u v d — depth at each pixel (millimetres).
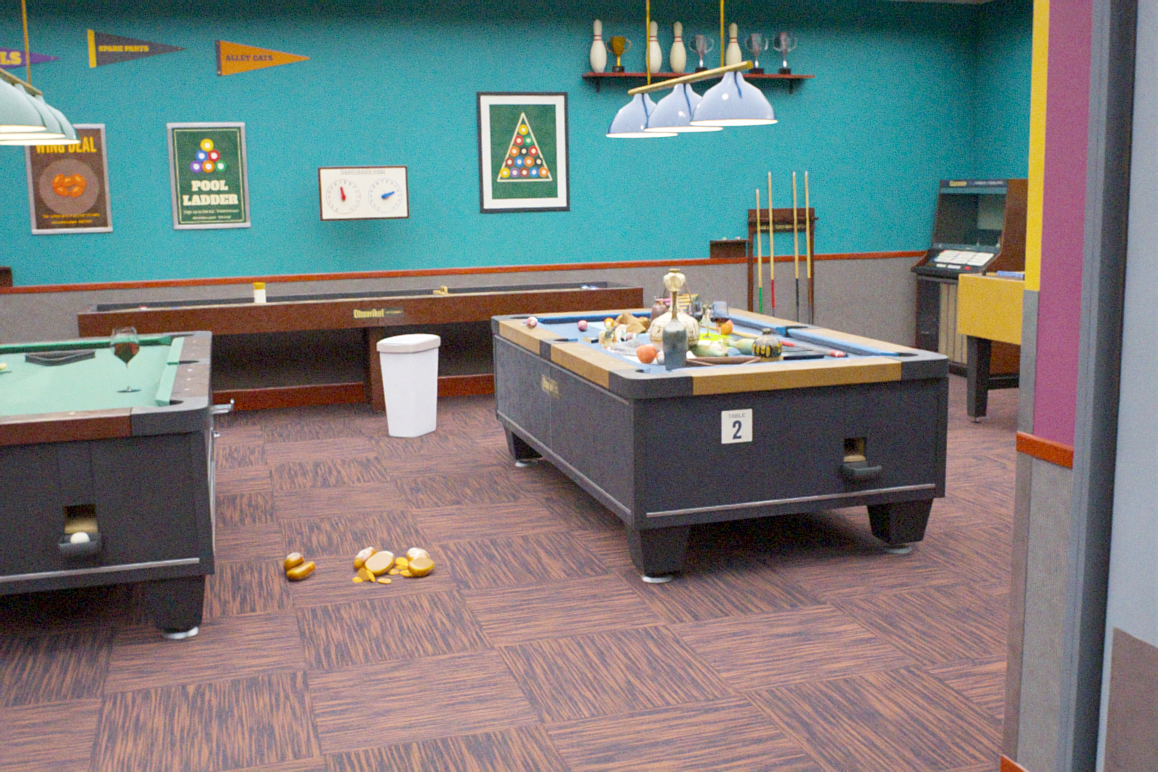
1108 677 2502
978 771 3042
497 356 6477
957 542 4989
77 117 7794
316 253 8376
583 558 4885
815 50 9225
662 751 3198
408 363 7223
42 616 4304
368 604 4386
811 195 9402
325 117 8252
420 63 8381
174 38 7892
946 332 9277
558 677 3699
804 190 9378
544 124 8695
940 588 4430
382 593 4504
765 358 4889
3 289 7817
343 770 3122
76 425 3781
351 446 7116
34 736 3335
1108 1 2313
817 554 4873
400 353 7223
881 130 9492
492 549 5031
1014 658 2764
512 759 3169
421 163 8491
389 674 3745
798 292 9396
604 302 8224
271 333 8371
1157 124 2267
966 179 9225
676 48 8772
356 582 4636
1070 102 2458
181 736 3330
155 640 4058
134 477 3877
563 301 8138
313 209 8324
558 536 5201
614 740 3268
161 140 7967
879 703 3462
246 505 5811
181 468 3916
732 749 3200
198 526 3956
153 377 4872
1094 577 2511
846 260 9578
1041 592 2658
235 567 4846
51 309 7929
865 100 9412
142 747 3264
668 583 4557
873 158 9509
